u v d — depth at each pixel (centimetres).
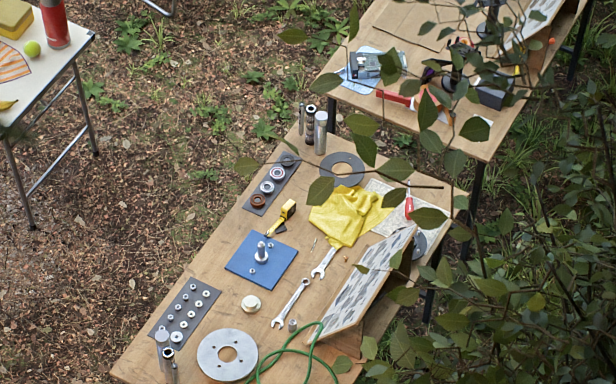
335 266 437.7
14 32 504.0
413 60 495.0
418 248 437.2
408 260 424.6
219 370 409.0
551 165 550.1
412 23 505.8
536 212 544.2
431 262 480.5
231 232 445.8
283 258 438.1
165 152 563.9
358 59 487.9
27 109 488.6
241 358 411.7
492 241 535.1
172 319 422.7
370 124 306.1
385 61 269.3
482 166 482.0
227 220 448.9
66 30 499.9
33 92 491.6
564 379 329.0
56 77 498.3
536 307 302.2
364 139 297.9
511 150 565.5
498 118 477.8
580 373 329.3
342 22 610.4
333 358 416.3
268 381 411.1
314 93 585.3
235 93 584.8
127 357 415.9
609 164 263.1
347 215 448.3
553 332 326.1
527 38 477.6
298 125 475.0
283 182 458.6
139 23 608.4
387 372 307.9
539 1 501.8
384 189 457.1
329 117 508.0
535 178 274.1
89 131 549.9
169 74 591.5
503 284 297.6
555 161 550.9
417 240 438.9
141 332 421.5
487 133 313.9
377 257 423.1
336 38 605.9
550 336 296.7
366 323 424.3
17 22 502.9
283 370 413.5
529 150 561.8
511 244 520.1
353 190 453.3
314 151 467.3
